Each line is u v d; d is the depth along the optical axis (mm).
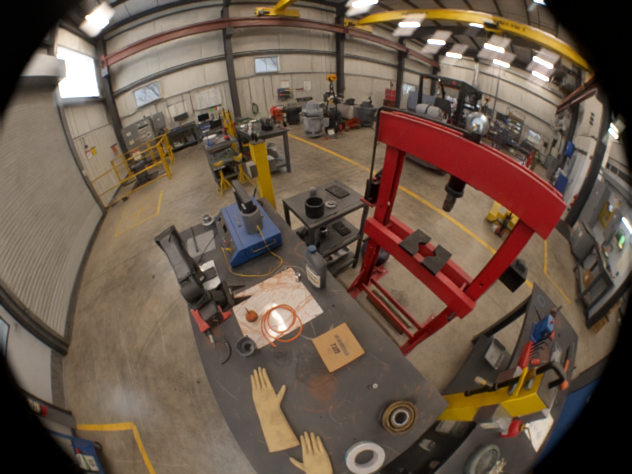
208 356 645
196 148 6171
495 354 916
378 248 1433
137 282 1900
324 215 1321
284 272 966
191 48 4499
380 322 1549
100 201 3137
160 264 2134
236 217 1126
